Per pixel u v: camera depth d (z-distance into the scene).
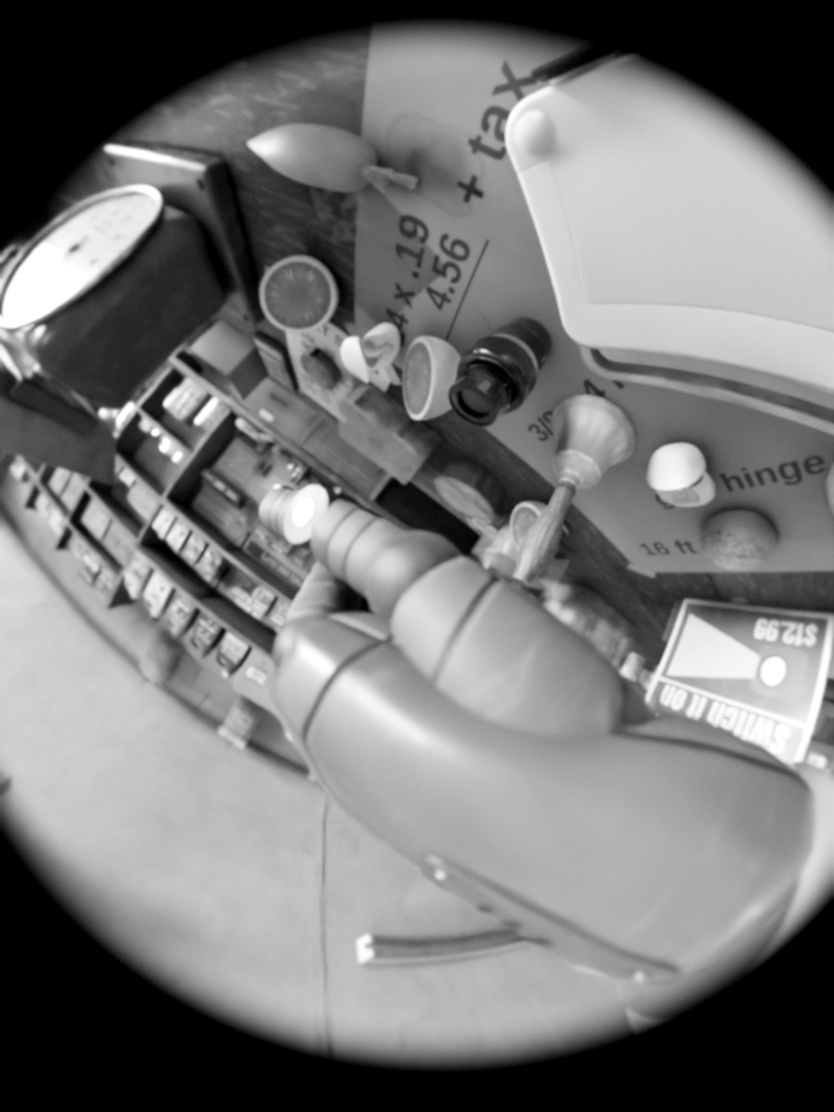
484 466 0.395
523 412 0.256
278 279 0.174
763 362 0.055
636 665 0.755
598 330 0.097
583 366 0.172
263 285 0.174
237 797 0.994
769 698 0.166
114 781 0.542
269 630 1.519
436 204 0.107
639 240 0.053
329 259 0.180
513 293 0.149
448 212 0.111
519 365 0.146
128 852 0.350
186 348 0.413
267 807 1.064
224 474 1.460
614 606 0.552
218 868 0.560
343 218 0.136
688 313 0.064
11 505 0.773
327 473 1.342
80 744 0.524
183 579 1.210
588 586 0.549
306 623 0.052
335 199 0.119
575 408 0.202
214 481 1.344
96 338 0.116
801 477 0.105
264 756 1.436
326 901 0.688
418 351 0.220
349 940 0.528
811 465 0.094
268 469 1.542
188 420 1.265
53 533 0.971
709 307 0.056
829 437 0.074
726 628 0.257
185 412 1.203
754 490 0.145
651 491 0.233
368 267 0.177
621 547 0.350
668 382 0.106
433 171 0.086
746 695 0.191
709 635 0.275
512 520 0.409
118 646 1.140
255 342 0.365
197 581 1.326
